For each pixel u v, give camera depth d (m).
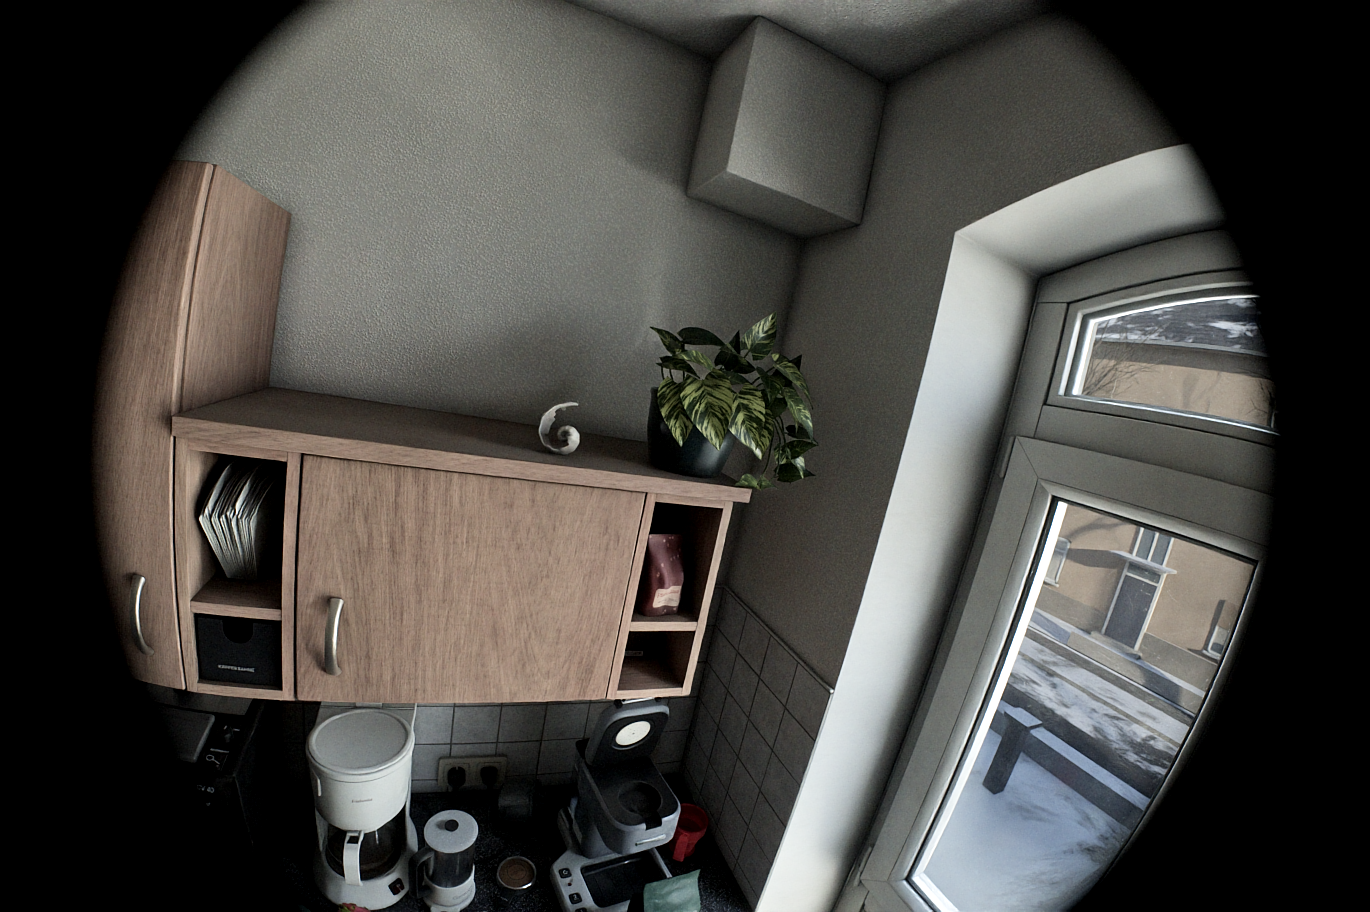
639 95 0.950
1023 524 0.817
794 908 1.007
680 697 1.286
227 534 0.598
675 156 1.002
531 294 0.962
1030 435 0.847
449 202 0.875
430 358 0.921
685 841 1.051
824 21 0.795
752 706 1.084
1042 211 0.677
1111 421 0.724
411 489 0.643
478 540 0.688
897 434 0.832
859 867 1.004
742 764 1.086
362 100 0.784
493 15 0.824
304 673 0.636
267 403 0.688
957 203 0.765
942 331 0.796
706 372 1.128
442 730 1.071
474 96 0.848
